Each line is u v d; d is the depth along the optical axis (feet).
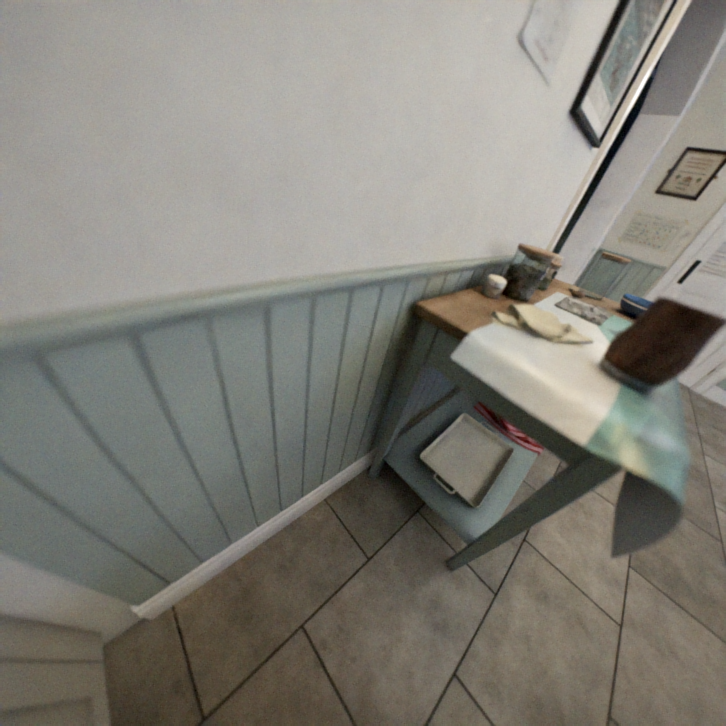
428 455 3.623
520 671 2.427
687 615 2.984
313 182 1.143
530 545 3.481
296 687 2.144
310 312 1.550
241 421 1.675
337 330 1.806
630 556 3.518
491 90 1.499
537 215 3.134
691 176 6.906
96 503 1.271
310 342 1.707
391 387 2.989
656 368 1.497
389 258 1.775
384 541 3.276
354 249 1.528
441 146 1.502
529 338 1.996
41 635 1.427
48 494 1.078
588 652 2.604
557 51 1.667
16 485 0.970
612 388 1.601
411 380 2.637
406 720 2.080
